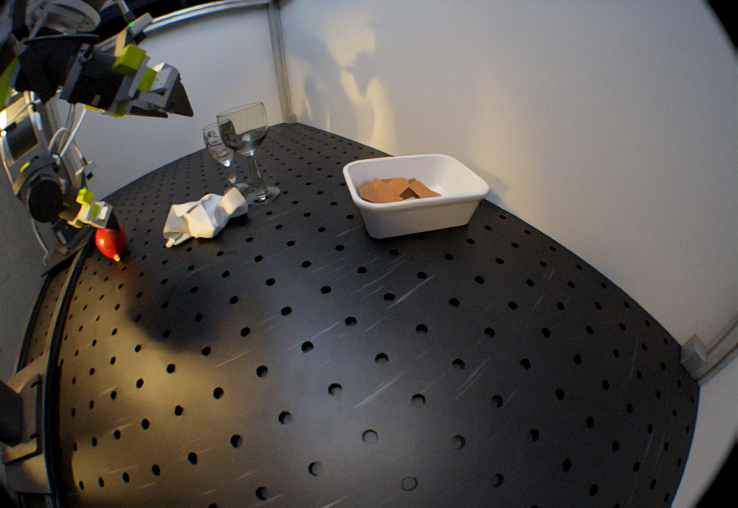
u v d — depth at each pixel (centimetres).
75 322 21.7
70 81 7.5
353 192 30.3
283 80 85.5
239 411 16.9
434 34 31.2
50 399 10.3
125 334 21.8
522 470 10.9
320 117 77.8
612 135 17.0
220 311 25.3
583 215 25.1
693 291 9.7
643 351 14.1
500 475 11.5
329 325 23.8
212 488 11.0
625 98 13.1
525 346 19.6
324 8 47.6
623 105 13.8
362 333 22.9
